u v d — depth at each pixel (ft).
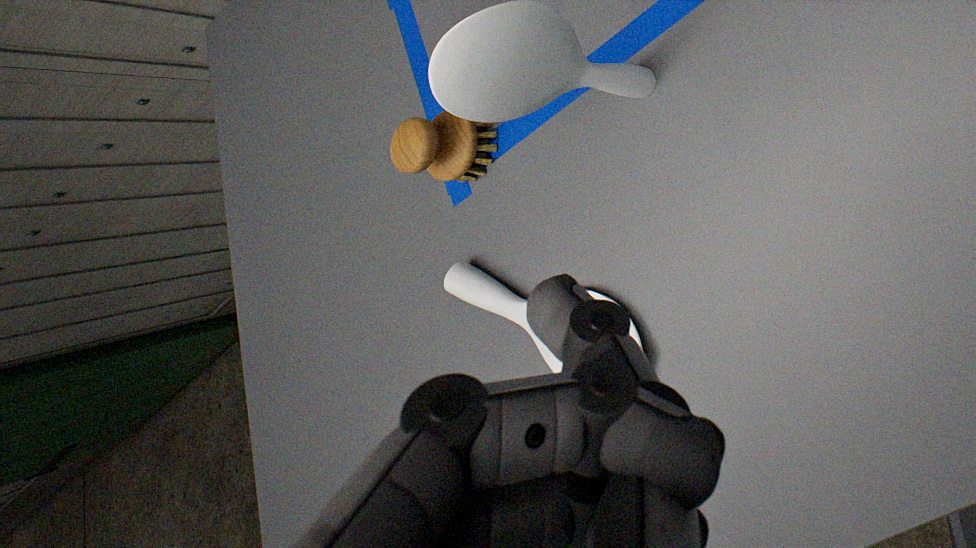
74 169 3.373
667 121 1.508
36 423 5.455
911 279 1.165
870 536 1.106
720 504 1.247
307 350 1.985
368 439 1.767
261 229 2.262
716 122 1.441
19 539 7.821
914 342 1.139
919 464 1.093
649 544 0.289
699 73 1.493
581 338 0.427
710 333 1.336
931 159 1.194
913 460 1.099
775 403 1.238
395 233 1.902
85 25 2.732
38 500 7.483
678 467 0.317
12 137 3.010
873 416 1.146
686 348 1.356
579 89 1.667
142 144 3.525
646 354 1.400
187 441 6.512
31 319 4.349
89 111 3.131
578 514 0.343
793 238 1.293
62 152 3.256
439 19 2.024
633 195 1.510
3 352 4.500
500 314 1.560
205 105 3.541
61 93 2.954
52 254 3.893
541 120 1.709
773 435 1.226
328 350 1.936
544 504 0.341
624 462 0.326
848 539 1.122
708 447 0.327
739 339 1.302
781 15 1.419
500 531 0.326
